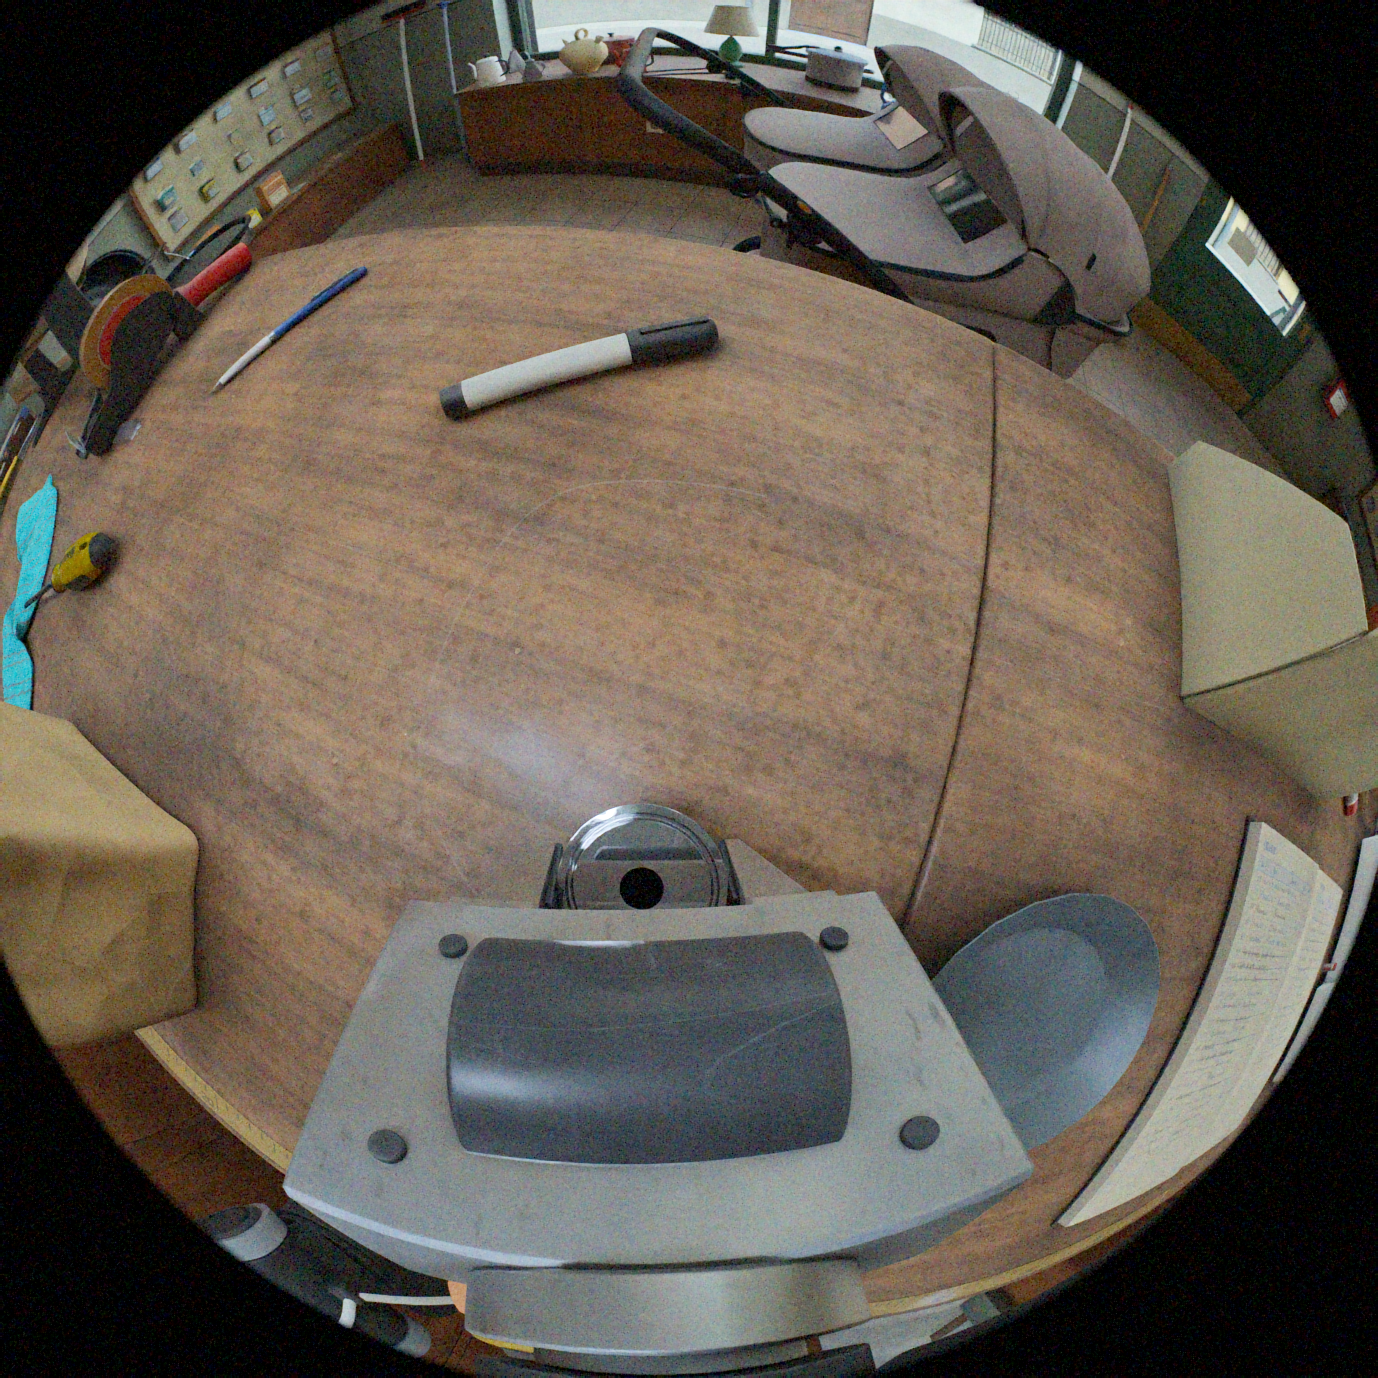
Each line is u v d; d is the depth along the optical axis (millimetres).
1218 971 159
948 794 199
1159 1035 164
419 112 1405
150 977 138
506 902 127
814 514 224
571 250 265
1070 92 501
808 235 522
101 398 254
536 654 211
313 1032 175
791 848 196
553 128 1352
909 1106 58
